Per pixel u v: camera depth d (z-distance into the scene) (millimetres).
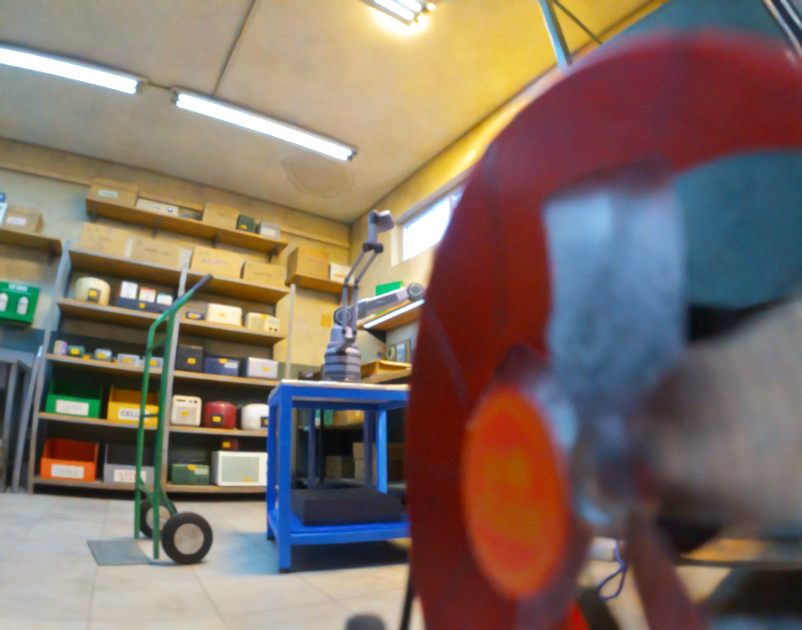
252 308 3805
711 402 248
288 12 2133
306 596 1120
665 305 334
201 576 1208
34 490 2274
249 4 2046
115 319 2953
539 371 527
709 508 262
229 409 3095
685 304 390
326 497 1618
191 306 3333
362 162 3611
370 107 2964
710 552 799
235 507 2721
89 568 1085
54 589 850
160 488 1369
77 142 2959
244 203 3990
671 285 332
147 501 1622
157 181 3511
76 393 2740
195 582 1142
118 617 789
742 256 785
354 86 2755
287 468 1439
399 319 3403
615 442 342
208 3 1996
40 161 2883
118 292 3128
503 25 2258
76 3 1775
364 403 2176
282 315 3964
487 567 333
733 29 800
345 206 4308
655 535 269
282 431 1469
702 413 256
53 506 1908
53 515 1700
